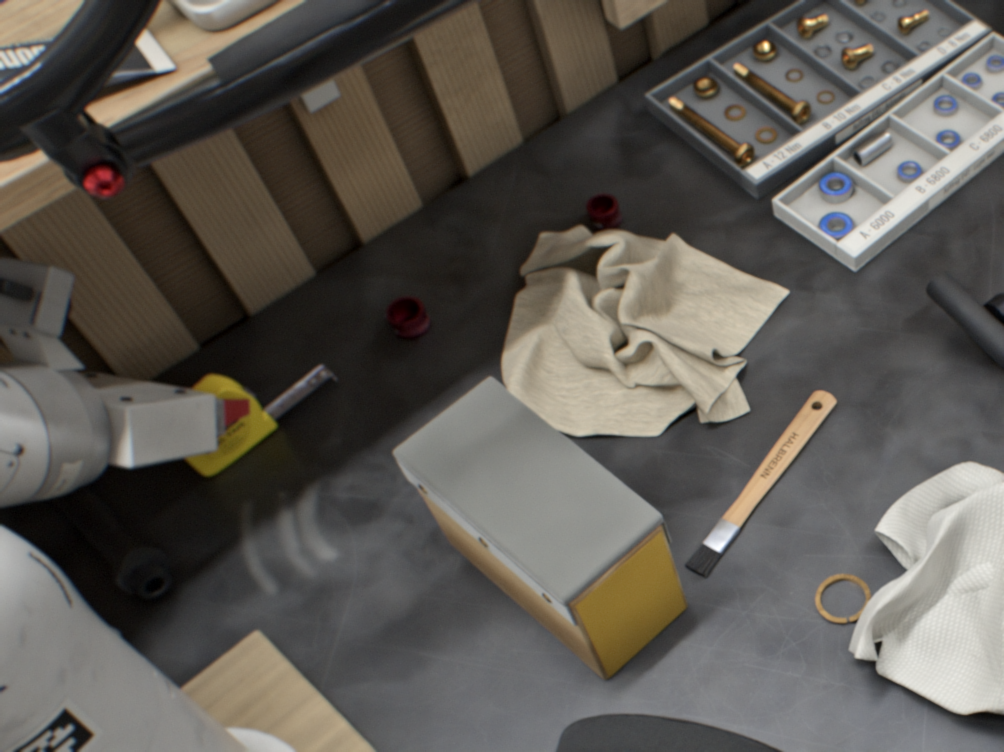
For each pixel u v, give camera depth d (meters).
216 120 0.541
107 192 0.529
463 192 1.013
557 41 1.005
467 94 0.977
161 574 0.828
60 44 0.486
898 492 0.876
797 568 0.849
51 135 0.506
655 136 1.039
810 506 0.871
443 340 0.943
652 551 0.760
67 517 0.853
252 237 0.922
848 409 0.909
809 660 0.817
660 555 0.769
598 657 0.786
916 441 0.895
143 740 0.608
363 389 0.923
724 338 0.936
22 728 0.537
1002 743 0.789
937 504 0.822
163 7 0.669
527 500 0.751
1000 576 0.790
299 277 0.971
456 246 0.986
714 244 0.983
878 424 0.902
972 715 0.798
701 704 0.804
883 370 0.925
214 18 0.652
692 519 0.868
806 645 0.822
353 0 0.540
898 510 0.843
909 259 0.974
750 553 0.855
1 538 0.516
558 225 0.995
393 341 0.943
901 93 1.041
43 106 0.498
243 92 0.539
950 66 1.049
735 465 0.888
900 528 0.841
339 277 0.973
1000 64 1.061
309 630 0.832
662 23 1.069
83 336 0.898
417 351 0.939
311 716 0.789
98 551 0.840
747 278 0.965
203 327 0.961
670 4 1.063
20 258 0.816
